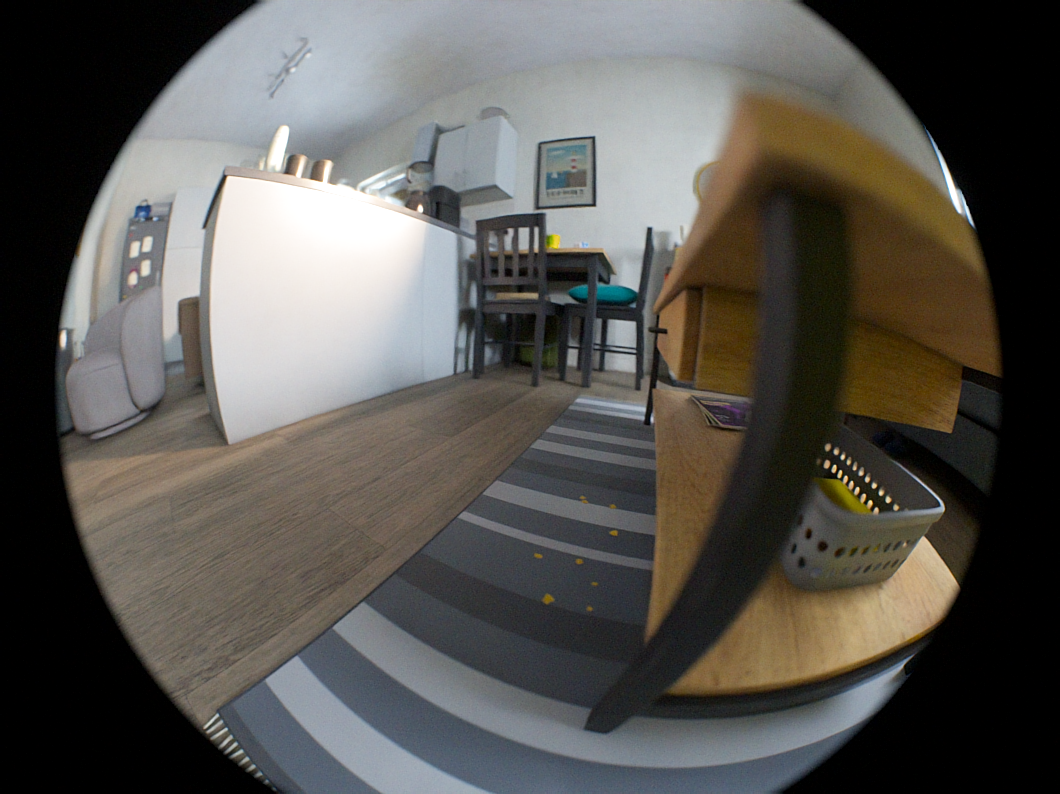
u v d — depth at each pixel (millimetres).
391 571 345
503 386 1508
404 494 545
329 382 969
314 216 740
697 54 1017
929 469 333
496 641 253
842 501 211
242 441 624
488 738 130
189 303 957
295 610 223
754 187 52
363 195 907
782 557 189
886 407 150
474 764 97
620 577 356
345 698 134
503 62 1583
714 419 614
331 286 901
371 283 1082
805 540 157
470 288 1788
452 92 2023
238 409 614
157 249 889
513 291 2322
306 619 218
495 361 2249
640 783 64
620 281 1986
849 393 176
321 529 393
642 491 584
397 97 1927
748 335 219
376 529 428
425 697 166
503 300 1524
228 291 521
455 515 500
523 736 134
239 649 120
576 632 268
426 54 1326
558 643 253
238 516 341
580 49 1343
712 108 1267
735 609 71
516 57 1510
